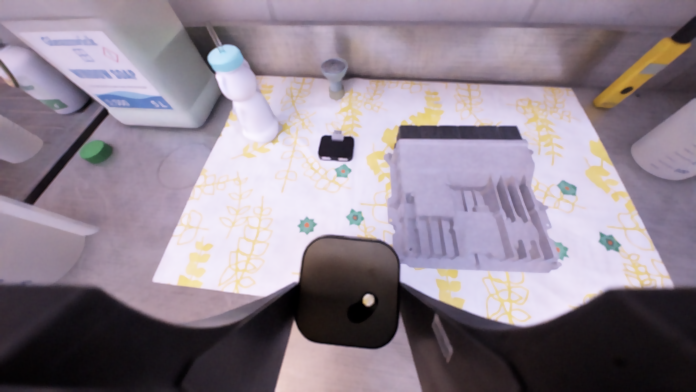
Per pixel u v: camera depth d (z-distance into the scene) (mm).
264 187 353
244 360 68
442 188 294
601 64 385
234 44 436
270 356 89
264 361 83
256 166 374
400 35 386
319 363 243
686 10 319
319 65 455
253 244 310
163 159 393
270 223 324
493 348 51
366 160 367
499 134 325
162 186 366
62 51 303
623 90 358
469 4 350
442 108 414
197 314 273
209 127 425
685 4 314
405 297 115
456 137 326
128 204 353
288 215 328
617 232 290
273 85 472
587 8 334
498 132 327
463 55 403
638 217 298
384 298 117
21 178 401
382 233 308
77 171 392
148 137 421
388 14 376
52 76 431
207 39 433
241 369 66
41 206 361
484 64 412
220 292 284
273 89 466
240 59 275
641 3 320
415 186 298
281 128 407
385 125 401
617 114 386
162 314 275
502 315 254
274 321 93
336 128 404
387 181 346
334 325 114
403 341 249
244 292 281
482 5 349
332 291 118
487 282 271
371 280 120
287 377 239
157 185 368
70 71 334
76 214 350
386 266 122
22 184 386
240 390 66
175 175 375
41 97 435
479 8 353
